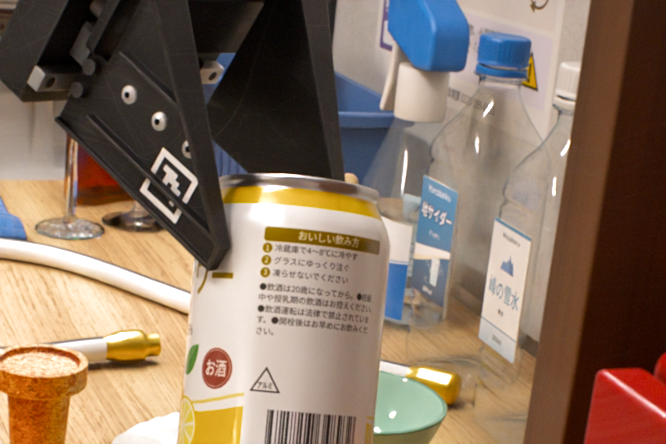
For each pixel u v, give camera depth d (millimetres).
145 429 721
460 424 849
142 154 492
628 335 348
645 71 325
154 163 490
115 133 497
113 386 855
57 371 726
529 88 986
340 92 1214
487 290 827
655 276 345
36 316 957
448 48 941
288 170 545
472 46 1062
